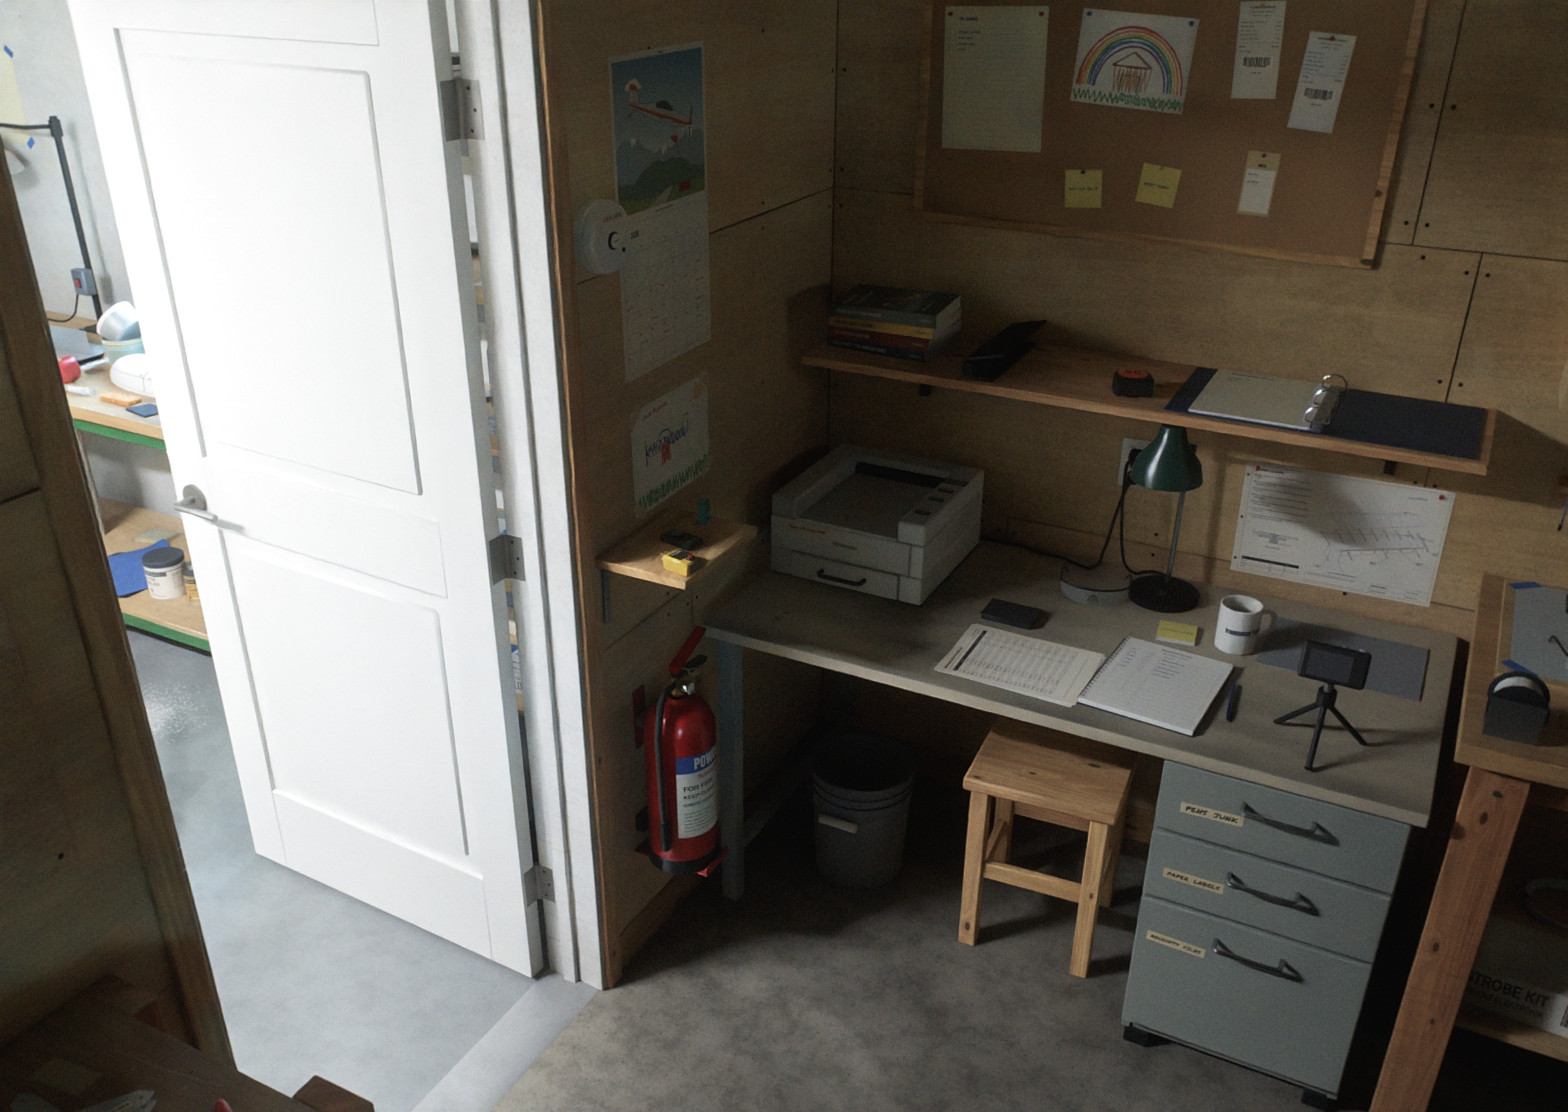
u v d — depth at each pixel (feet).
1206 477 9.449
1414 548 8.970
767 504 10.062
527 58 6.604
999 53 8.880
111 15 7.696
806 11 8.926
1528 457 8.417
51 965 5.253
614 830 9.069
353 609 8.827
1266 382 8.745
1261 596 9.561
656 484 8.542
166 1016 5.846
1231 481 9.377
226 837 10.969
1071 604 9.441
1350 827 7.541
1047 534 10.211
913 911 10.196
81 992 5.382
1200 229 8.742
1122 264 9.115
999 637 8.998
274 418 8.442
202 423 8.872
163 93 7.759
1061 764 9.332
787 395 9.955
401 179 7.096
